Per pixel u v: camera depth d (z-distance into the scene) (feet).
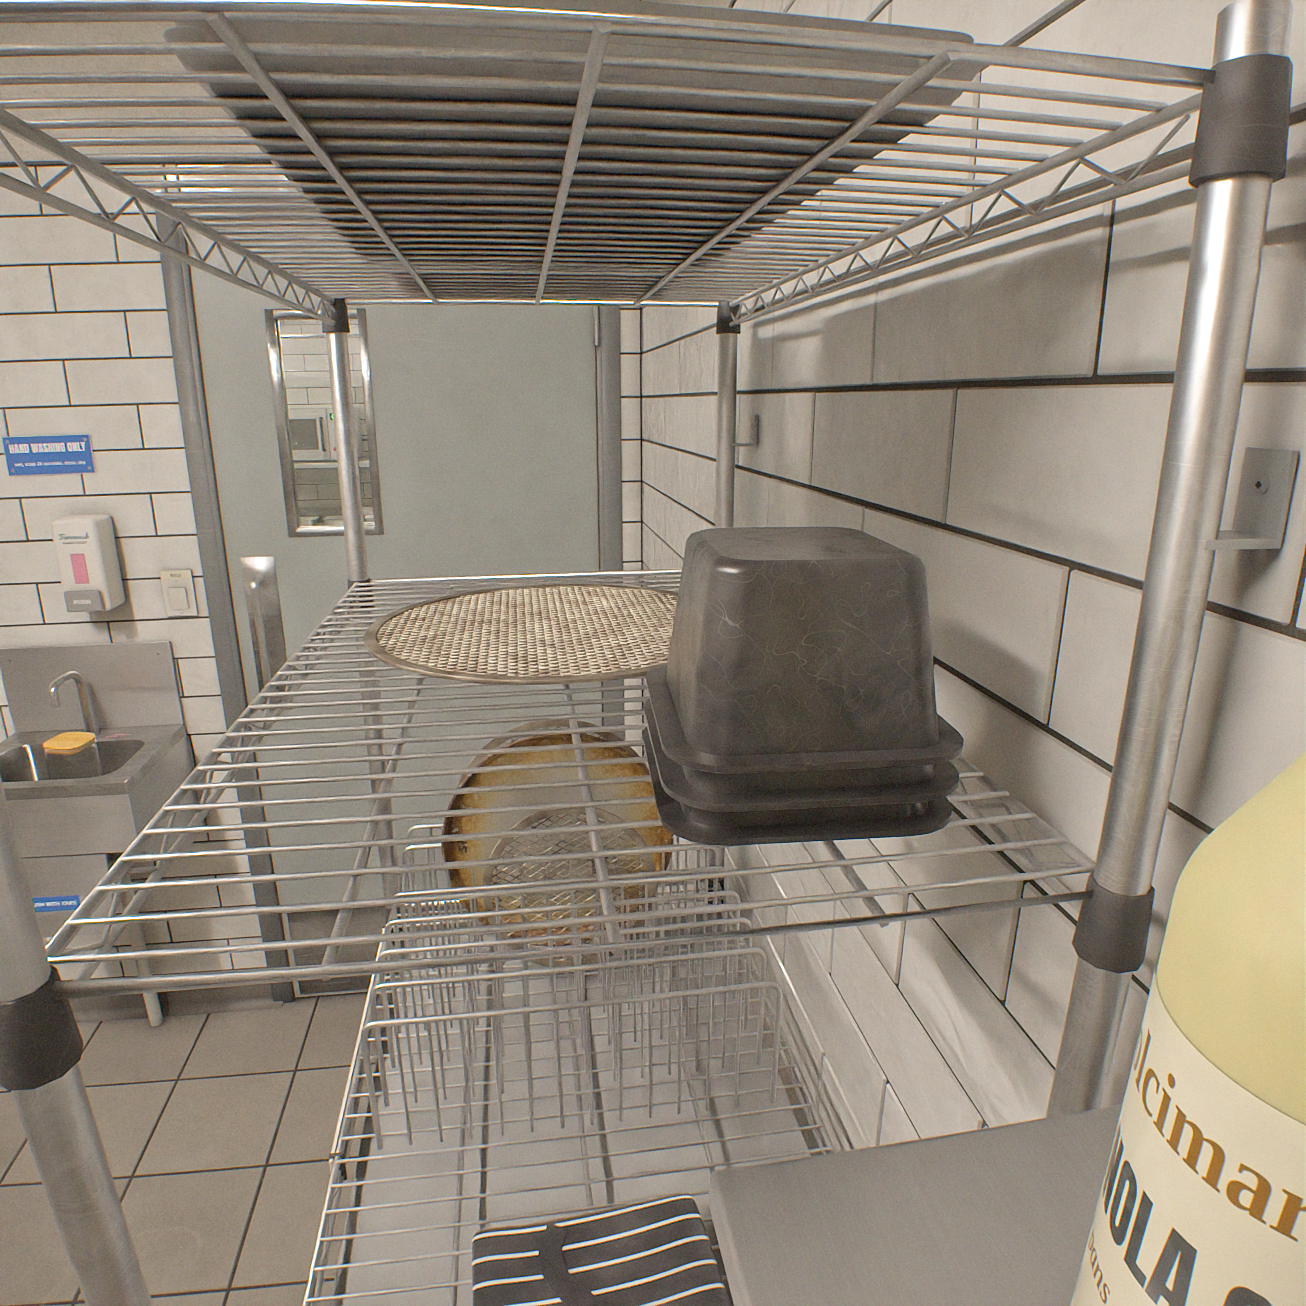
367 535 6.775
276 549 6.693
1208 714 1.253
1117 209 1.384
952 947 2.099
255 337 6.230
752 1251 0.976
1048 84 1.534
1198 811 1.280
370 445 6.571
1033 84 1.579
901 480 2.263
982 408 1.844
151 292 6.017
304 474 18.026
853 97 1.139
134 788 5.969
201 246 5.996
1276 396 1.102
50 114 5.593
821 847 3.032
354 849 7.528
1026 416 1.683
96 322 6.012
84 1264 1.137
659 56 1.066
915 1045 2.319
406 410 6.552
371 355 6.397
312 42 0.994
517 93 1.102
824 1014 3.068
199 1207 5.724
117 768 6.631
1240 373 1.023
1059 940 1.649
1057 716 1.632
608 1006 3.049
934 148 1.316
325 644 2.576
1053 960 1.671
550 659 2.392
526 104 1.134
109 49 0.891
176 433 6.320
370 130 1.242
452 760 7.434
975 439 1.881
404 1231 2.357
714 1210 1.062
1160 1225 0.614
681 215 1.799
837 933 2.904
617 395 6.739
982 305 1.816
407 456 6.651
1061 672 1.614
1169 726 1.158
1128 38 1.317
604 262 2.477
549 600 3.084
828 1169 1.087
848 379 2.584
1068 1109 1.367
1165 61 1.245
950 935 2.097
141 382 6.178
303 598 6.835
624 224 1.951
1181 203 1.244
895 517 2.313
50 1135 1.068
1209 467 1.054
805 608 1.362
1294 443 1.080
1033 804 1.729
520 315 6.485
